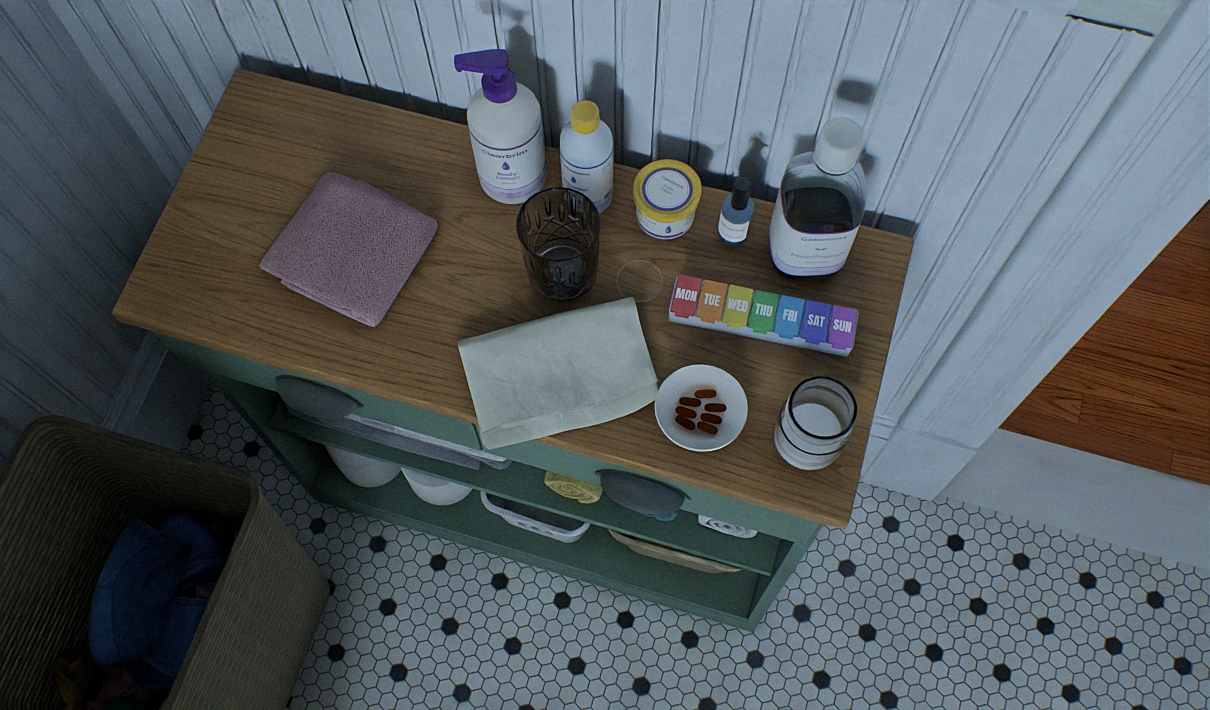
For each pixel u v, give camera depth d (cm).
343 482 186.9
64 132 146.3
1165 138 98.1
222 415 201.1
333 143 127.3
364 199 122.0
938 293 135.0
